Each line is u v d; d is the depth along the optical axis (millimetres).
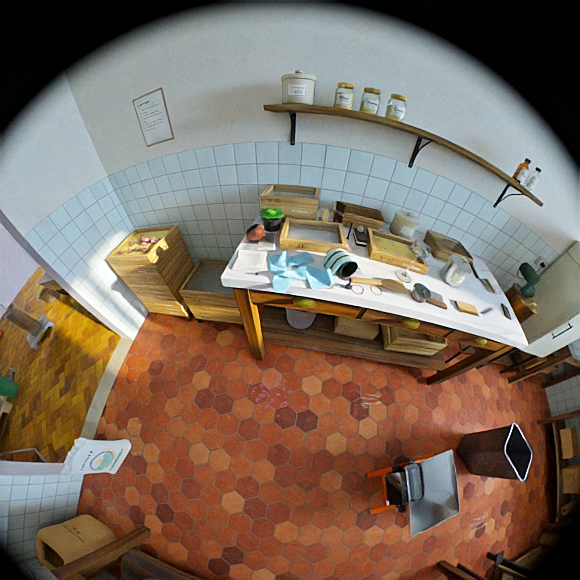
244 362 1478
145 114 484
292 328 1395
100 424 1168
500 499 734
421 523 642
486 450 759
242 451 1155
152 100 421
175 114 522
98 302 1113
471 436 1007
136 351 1522
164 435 1181
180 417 1255
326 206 975
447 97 249
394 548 746
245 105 510
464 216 712
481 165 404
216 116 558
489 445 761
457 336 712
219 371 1440
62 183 520
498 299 684
